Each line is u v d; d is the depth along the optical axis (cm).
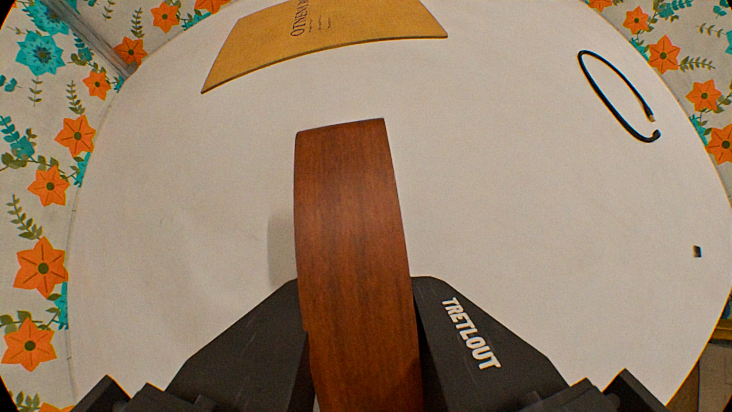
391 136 16.1
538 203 13.8
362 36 19.9
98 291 13.4
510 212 13.8
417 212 14.3
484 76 17.8
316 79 18.6
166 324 12.5
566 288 11.7
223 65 21.1
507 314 11.8
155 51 31.5
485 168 14.9
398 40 19.9
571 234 12.8
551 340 10.6
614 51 21.8
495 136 15.7
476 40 19.8
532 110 16.4
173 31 30.0
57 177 14.3
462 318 6.6
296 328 6.2
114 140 21.8
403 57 18.9
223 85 20.2
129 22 20.4
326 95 17.8
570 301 11.3
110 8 14.5
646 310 9.1
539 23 22.5
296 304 7.4
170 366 11.1
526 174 14.6
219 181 16.1
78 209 18.4
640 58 22.5
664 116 16.2
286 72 19.4
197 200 15.8
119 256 14.7
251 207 15.2
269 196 15.3
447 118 16.3
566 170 14.4
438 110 16.6
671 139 14.6
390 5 22.5
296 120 17.2
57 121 13.2
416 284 8.9
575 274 11.9
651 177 13.2
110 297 13.2
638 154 14.3
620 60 20.8
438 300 7.7
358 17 21.6
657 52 17.9
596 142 15.1
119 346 11.3
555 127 15.7
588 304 10.9
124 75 29.5
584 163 14.5
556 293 11.7
